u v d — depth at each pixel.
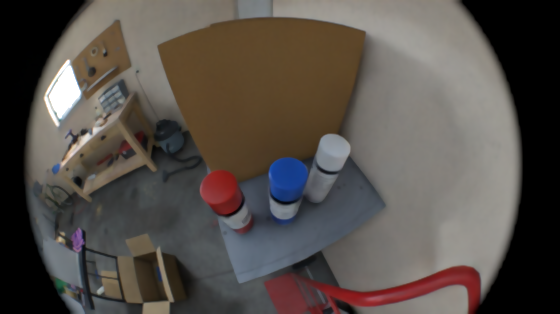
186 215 1.284
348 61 0.268
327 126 0.420
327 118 0.393
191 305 0.791
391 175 0.359
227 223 0.289
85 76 0.566
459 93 0.107
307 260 0.902
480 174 0.092
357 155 0.481
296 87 0.284
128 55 0.852
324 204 0.416
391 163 0.350
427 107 0.197
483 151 0.080
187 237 1.159
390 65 0.241
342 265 0.798
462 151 0.137
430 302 0.162
